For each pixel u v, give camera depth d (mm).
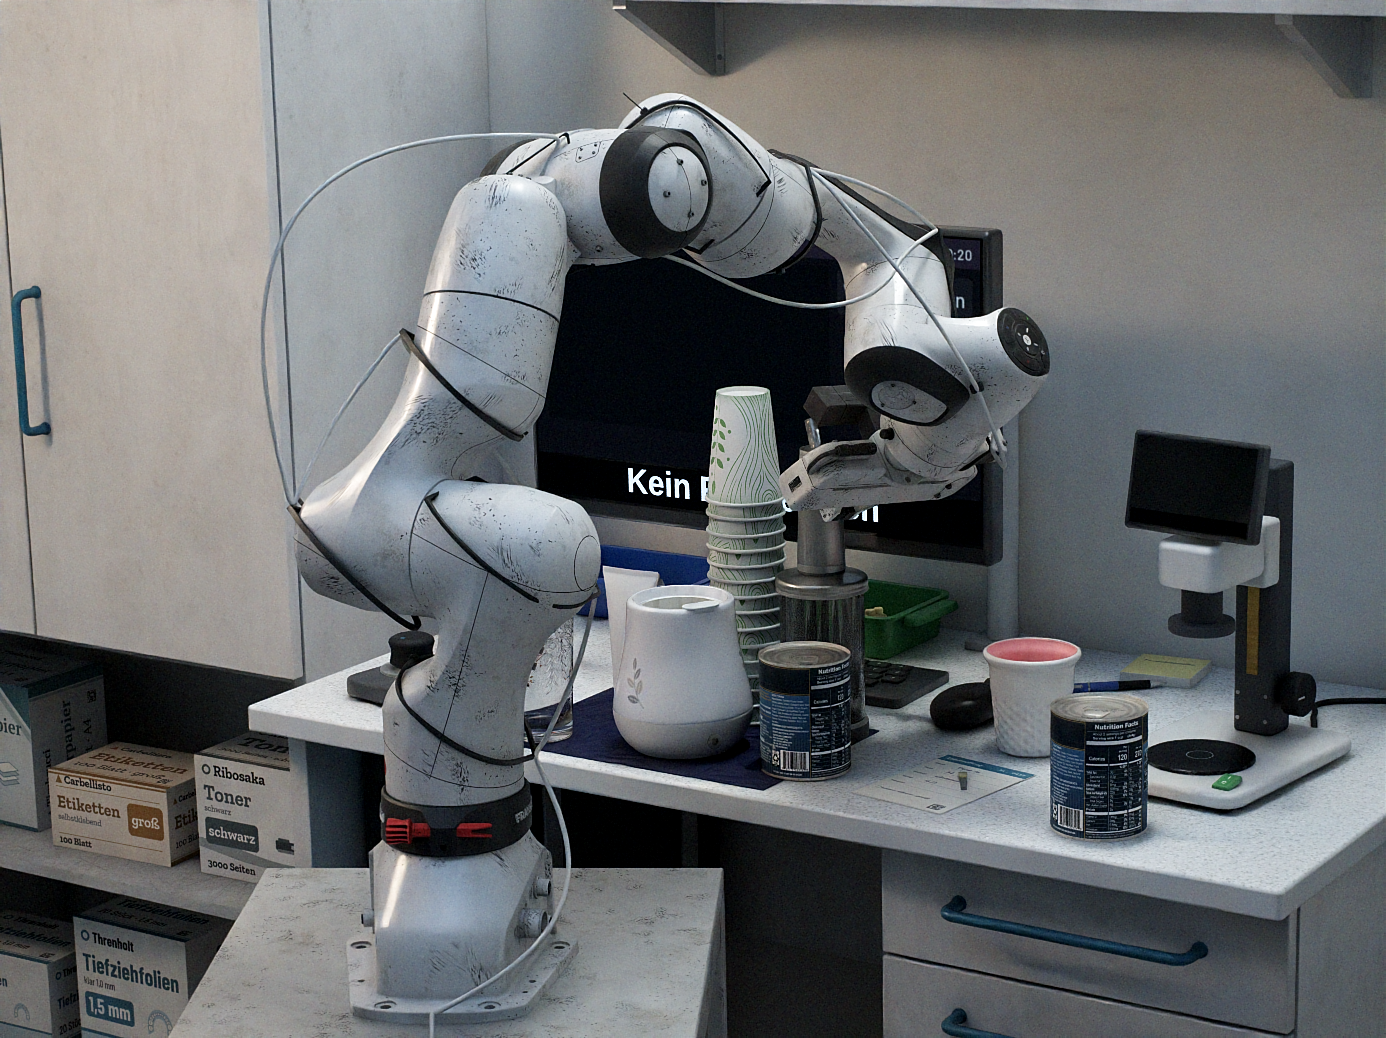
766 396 3127
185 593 3613
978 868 2897
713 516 3145
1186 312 3299
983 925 2860
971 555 3102
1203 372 3302
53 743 4008
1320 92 3170
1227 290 3268
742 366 3204
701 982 2478
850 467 2937
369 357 3598
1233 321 3272
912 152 3439
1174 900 2737
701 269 2700
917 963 2956
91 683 4051
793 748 2996
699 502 3267
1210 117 3240
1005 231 3396
